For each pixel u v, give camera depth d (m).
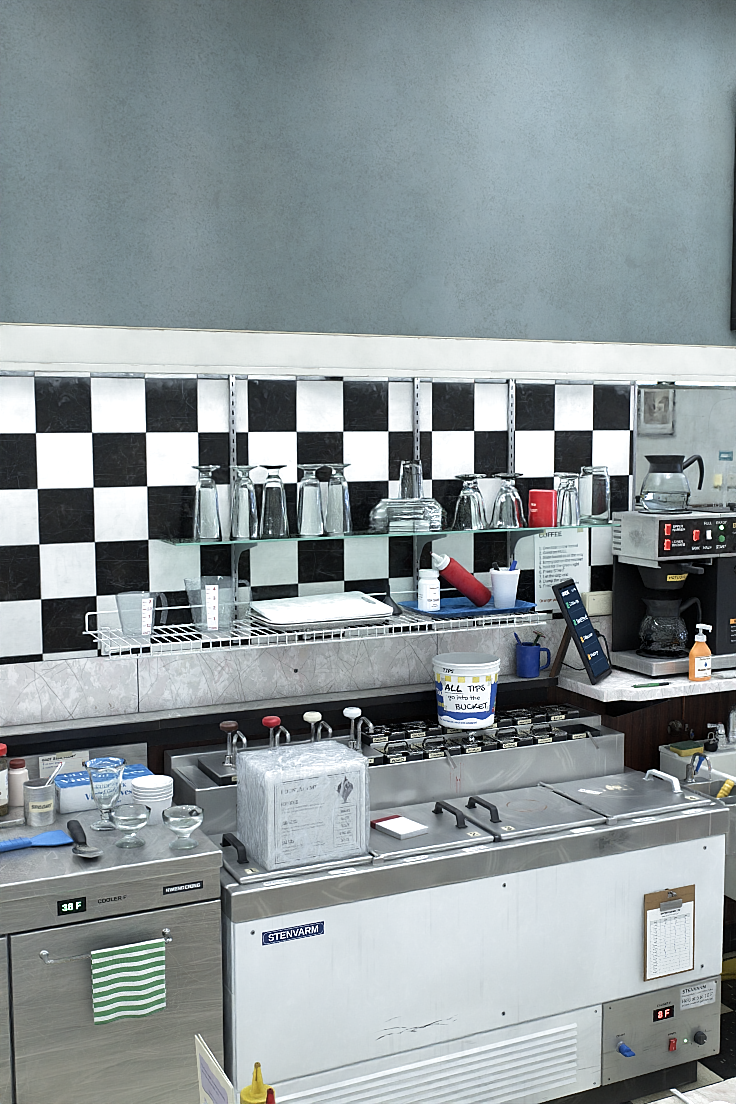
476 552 3.634
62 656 3.139
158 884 2.600
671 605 3.690
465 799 3.278
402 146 3.120
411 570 3.547
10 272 2.741
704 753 3.833
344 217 3.070
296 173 3.006
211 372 2.952
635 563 3.689
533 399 3.672
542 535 3.726
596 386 3.765
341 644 3.467
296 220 3.017
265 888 2.697
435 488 3.557
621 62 3.378
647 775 3.440
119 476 3.161
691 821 3.196
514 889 2.985
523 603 3.496
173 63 2.854
